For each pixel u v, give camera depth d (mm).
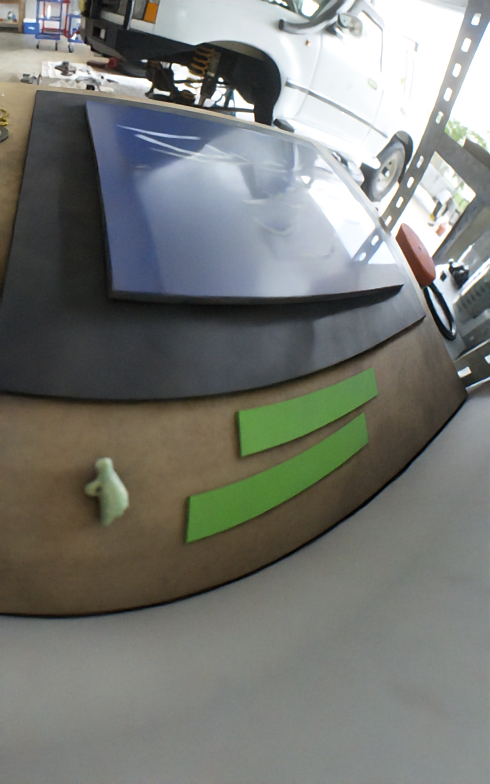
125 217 176
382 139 1105
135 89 3131
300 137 334
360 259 125
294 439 63
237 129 295
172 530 52
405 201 135
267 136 289
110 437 91
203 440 82
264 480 53
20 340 125
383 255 119
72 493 74
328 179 217
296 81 1266
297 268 133
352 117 1203
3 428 97
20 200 202
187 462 76
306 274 128
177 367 108
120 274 143
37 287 148
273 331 112
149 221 173
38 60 3996
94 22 1811
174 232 165
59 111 322
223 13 1218
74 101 348
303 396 78
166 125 286
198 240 158
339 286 113
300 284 123
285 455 58
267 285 127
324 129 1415
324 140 1351
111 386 106
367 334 81
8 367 115
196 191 197
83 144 263
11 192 215
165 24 1417
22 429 97
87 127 291
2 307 139
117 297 139
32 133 278
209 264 144
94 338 124
